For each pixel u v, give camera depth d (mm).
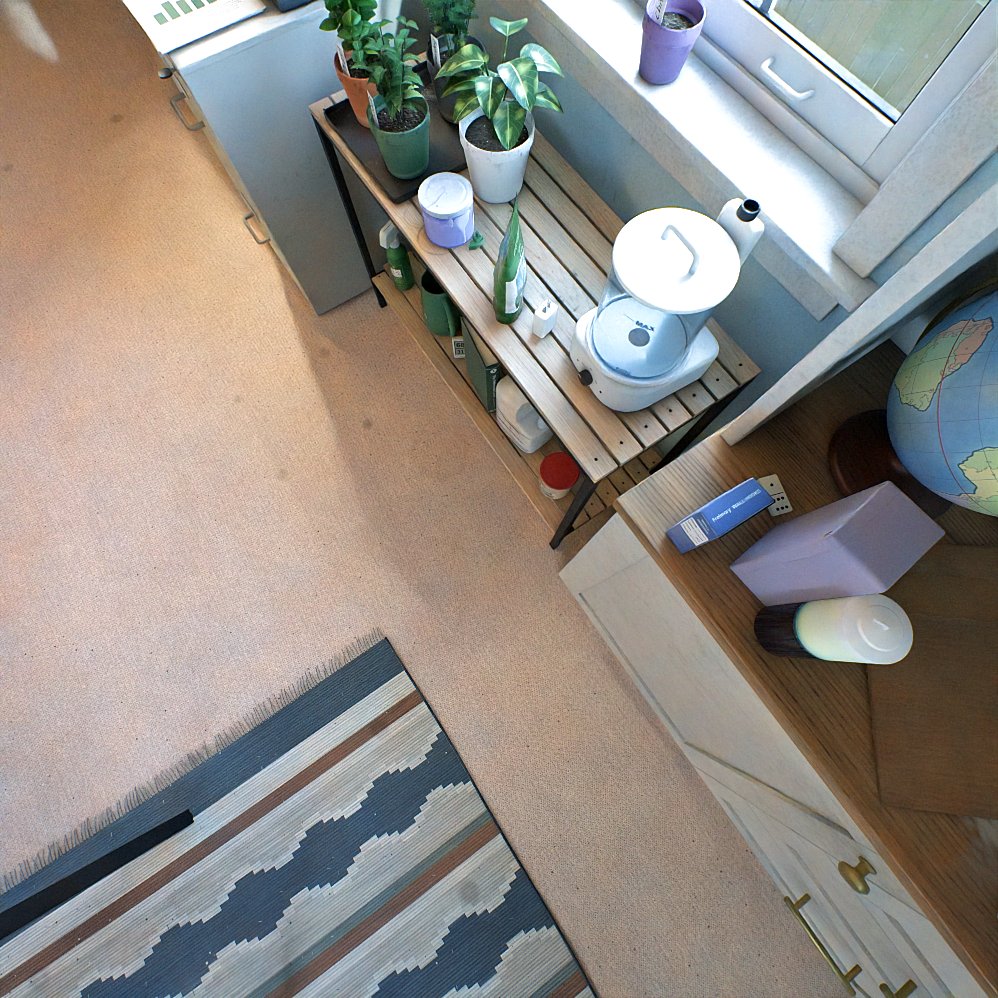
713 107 720
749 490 473
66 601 1327
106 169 1763
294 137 1098
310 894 1131
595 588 1018
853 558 377
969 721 496
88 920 1118
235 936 1109
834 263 640
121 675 1273
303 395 1502
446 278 878
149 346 1553
